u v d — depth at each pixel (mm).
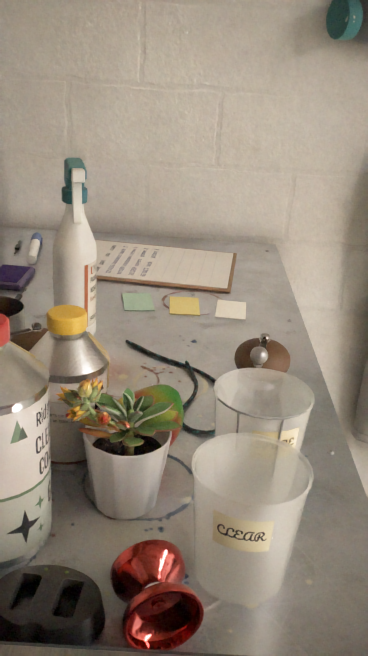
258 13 1270
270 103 1336
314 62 1304
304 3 1262
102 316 1031
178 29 1283
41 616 480
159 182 1403
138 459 576
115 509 607
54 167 1393
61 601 510
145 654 427
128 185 1406
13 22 1282
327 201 1414
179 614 497
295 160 1381
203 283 1175
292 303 1130
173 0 1263
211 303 1107
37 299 1075
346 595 549
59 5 1269
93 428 626
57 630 473
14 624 474
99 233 1426
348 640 508
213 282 1182
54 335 642
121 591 503
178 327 1011
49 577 513
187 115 1347
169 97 1334
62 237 890
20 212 1433
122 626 469
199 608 481
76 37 1292
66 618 480
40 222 1441
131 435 601
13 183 1408
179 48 1297
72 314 640
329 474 698
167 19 1277
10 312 824
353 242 1450
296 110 1341
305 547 597
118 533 598
